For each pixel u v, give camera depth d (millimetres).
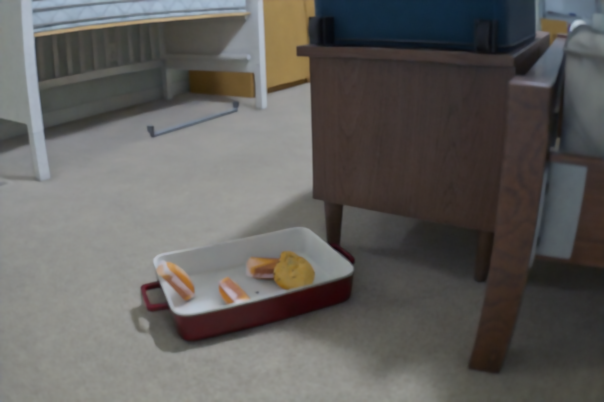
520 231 603
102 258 1129
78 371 715
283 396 678
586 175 571
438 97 902
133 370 734
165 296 859
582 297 805
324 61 1027
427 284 966
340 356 768
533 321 776
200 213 1393
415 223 1260
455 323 821
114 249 1177
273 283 1002
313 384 703
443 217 946
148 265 1100
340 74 1012
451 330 802
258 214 1374
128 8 2004
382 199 1019
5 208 1428
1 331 793
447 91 889
